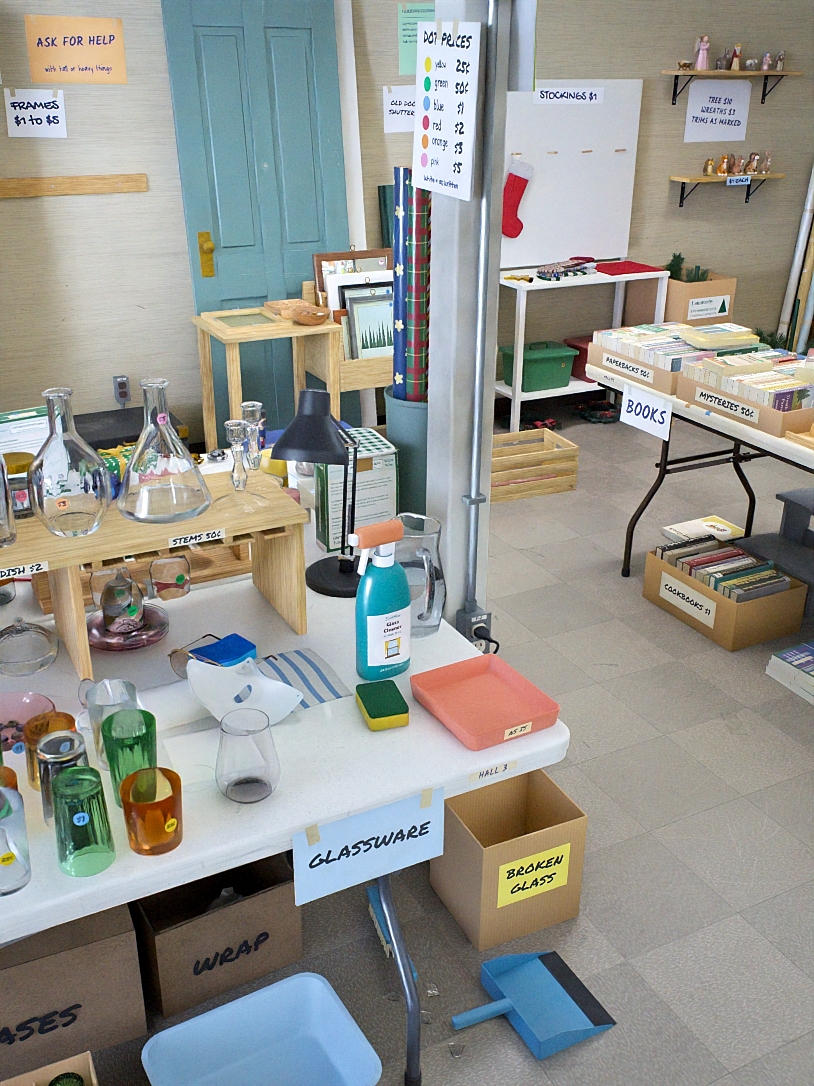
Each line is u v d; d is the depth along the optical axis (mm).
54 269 4347
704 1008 2125
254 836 1461
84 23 4070
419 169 1999
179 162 4284
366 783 1569
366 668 1815
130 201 4386
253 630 1985
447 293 2000
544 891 2270
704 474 4871
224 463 2794
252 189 4436
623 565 3886
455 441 2100
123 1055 2014
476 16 1801
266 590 2087
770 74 5439
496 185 1935
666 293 5369
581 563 3999
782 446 3000
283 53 4353
